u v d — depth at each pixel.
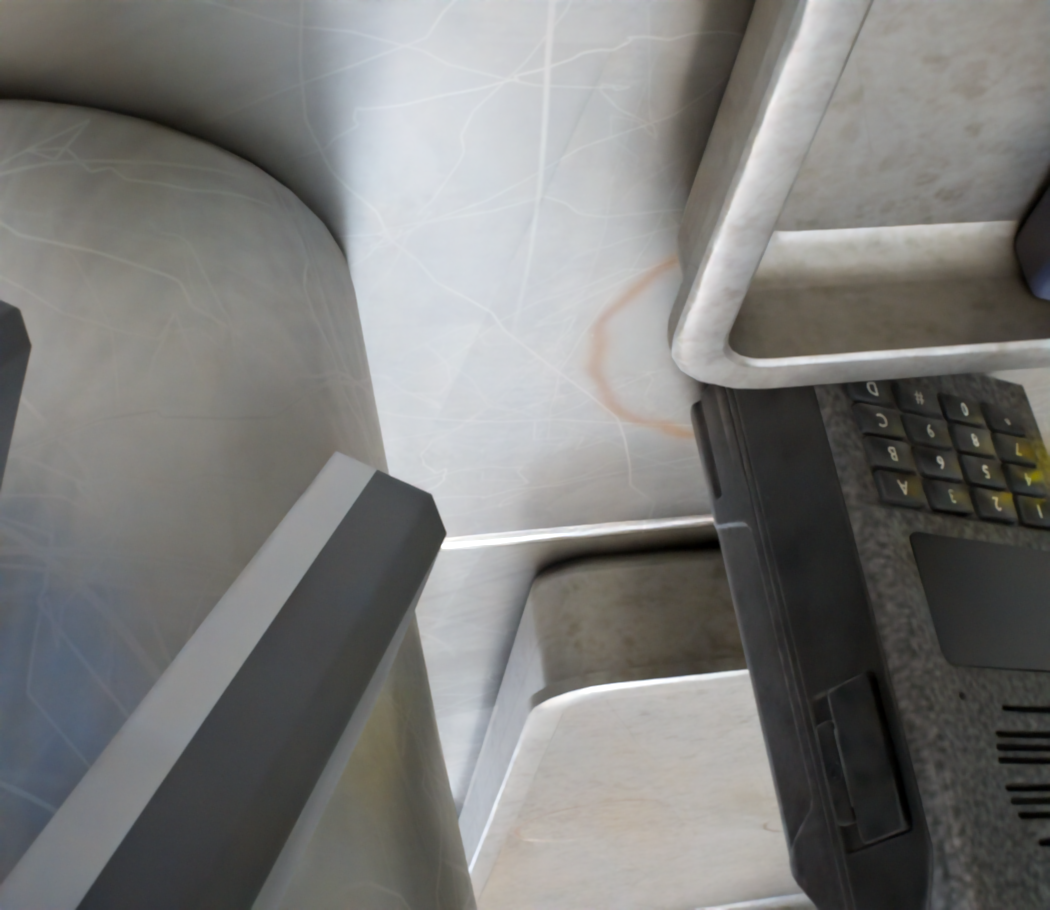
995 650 0.232
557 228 0.219
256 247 0.183
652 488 0.307
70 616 0.143
